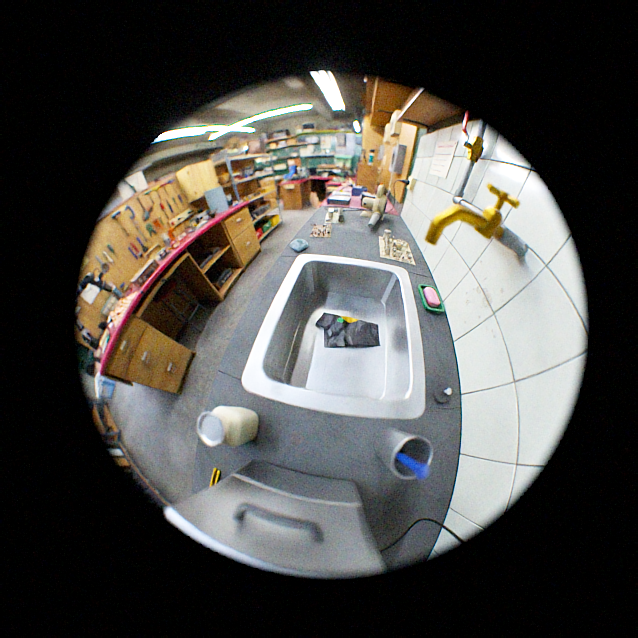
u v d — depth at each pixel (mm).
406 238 630
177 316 1105
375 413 251
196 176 682
